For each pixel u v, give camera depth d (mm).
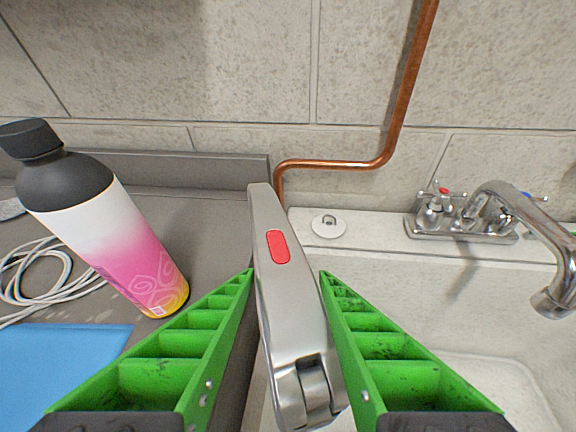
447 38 264
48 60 328
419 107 317
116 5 276
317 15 265
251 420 228
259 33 280
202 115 359
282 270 159
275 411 134
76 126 398
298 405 113
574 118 305
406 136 347
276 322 135
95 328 255
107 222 166
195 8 270
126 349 240
